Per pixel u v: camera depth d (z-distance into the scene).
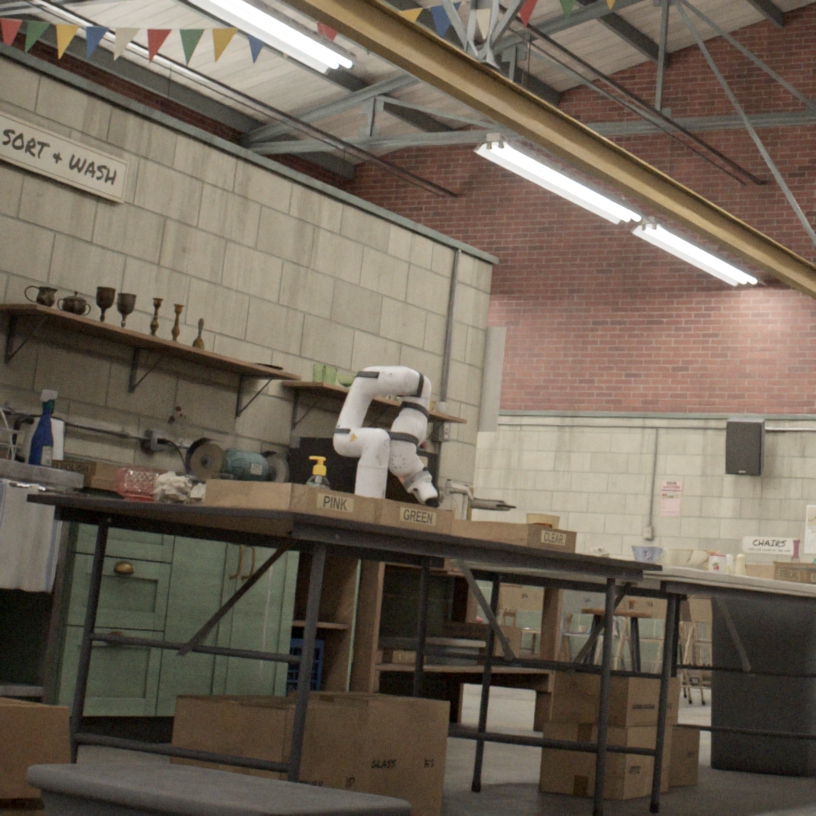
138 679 6.001
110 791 2.839
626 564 4.973
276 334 7.830
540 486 18.135
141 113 7.069
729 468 16.954
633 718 5.689
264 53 17.189
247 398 7.616
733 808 5.506
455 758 6.661
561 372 18.394
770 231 17.885
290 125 17.081
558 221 18.901
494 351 9.450
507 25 7.009
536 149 19.258
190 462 7.075
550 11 17.486
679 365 17.886
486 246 19.180
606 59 18.769
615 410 18.028
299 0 5.919
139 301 7.024
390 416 8.614
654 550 5.387
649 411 17.875
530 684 8.651
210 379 7.397
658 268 18.271
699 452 17.536
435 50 6.724
